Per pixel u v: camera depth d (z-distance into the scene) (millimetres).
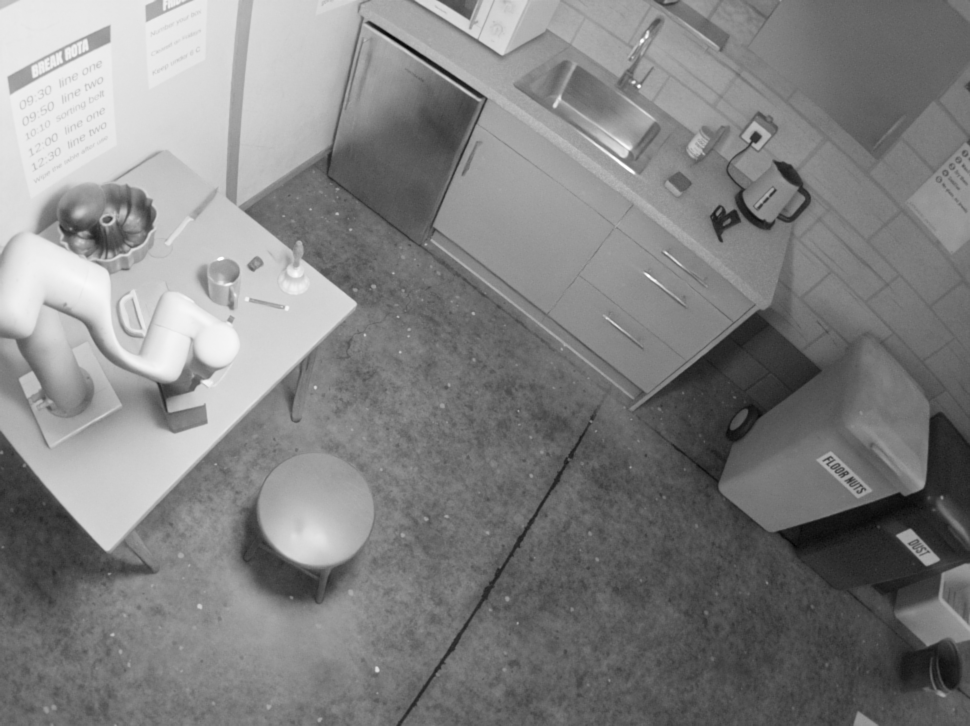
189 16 1406
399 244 2667
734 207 2074
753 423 2581
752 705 2085
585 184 2028
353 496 1582
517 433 2383
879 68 1442
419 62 2017
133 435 1208
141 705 1486
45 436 1121
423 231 2570
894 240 2005
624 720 1924
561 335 2662
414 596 1942
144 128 1566
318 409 2165
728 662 2156
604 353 2492
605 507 2342
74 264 744
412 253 2665
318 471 1585
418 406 2302
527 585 2083
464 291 2653
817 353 2535
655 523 2378
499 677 1886
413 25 1998
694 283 2030
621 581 2202
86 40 1156
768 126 2011
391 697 1751
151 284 1387
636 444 2544
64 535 1649
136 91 1435
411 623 1893
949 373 2150
